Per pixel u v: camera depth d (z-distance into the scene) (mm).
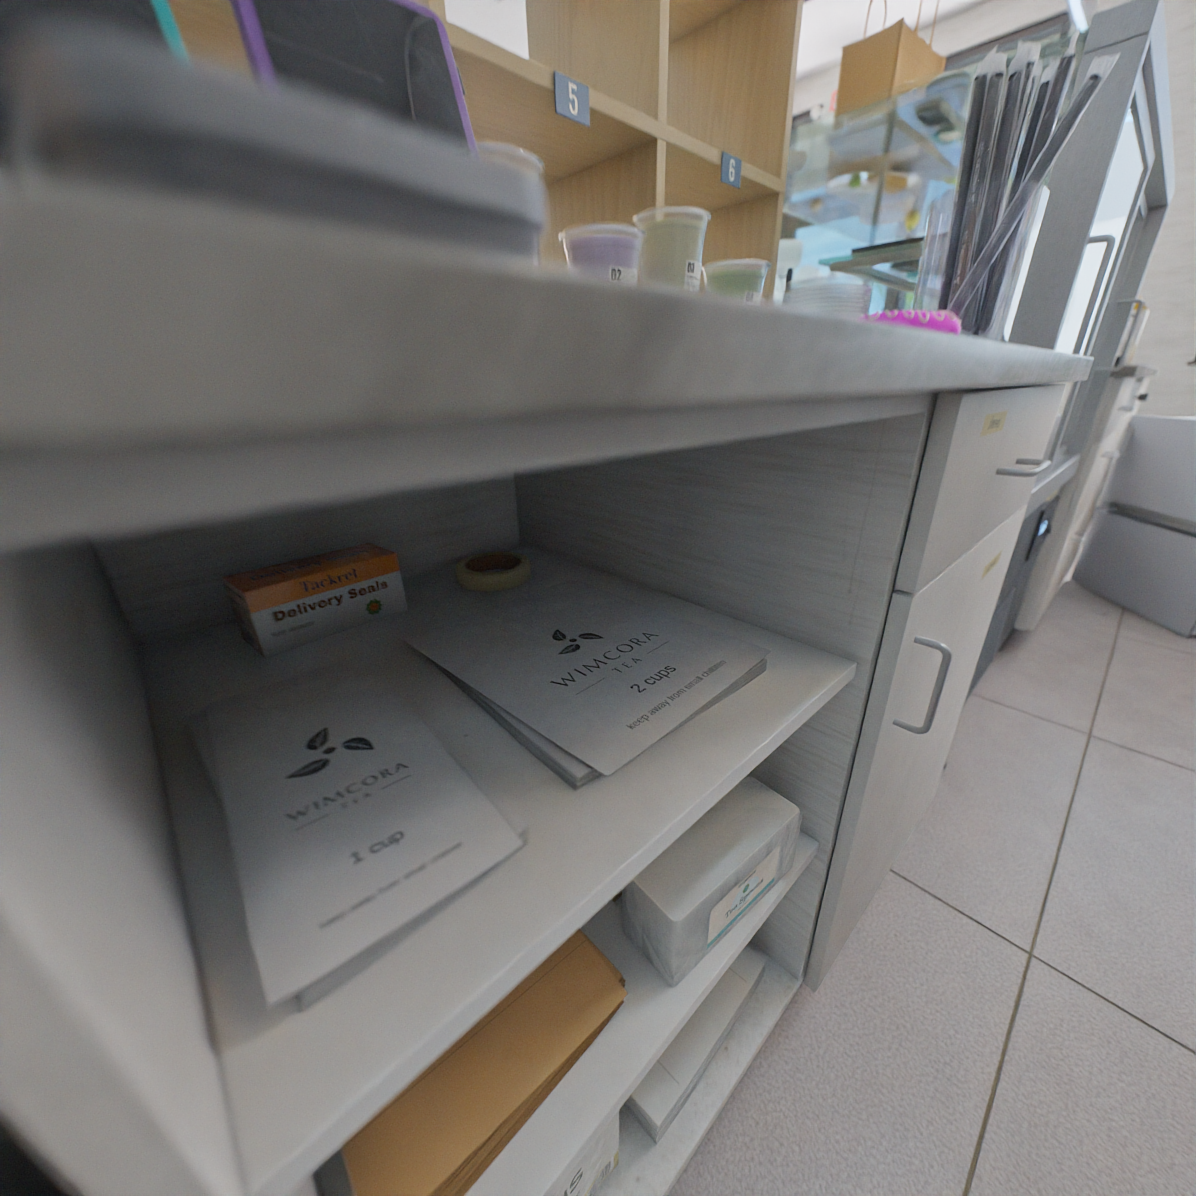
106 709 273
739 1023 659
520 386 106
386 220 118
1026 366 429
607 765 355
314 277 77
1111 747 1315
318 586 548
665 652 501
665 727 393
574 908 274
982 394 431
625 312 120
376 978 243
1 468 86
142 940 179
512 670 473
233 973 245
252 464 110
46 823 137
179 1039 177
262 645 520
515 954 252
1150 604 1989
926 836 1066
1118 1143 638
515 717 412
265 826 305
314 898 262
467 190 126
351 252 79
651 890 457
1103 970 823
